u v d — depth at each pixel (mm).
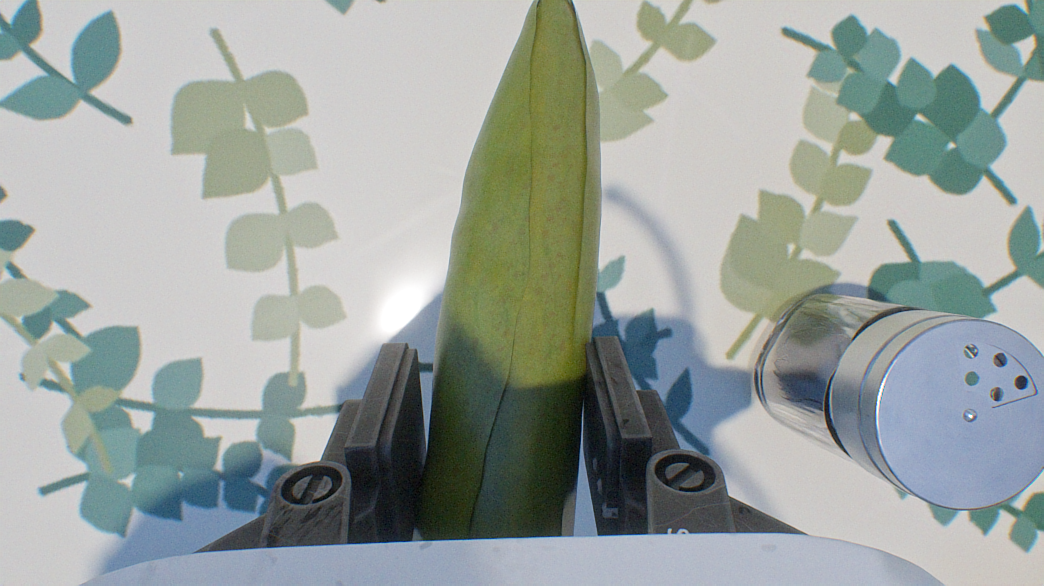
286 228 213
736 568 68
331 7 212
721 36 217
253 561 71
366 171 214
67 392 212
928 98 220
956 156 220
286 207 213
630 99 216
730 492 220
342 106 213
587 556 70
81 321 211
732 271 219
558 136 151
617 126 216
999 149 221
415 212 214
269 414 214
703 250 218
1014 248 222
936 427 150
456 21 214
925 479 150
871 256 220
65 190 210
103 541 213
